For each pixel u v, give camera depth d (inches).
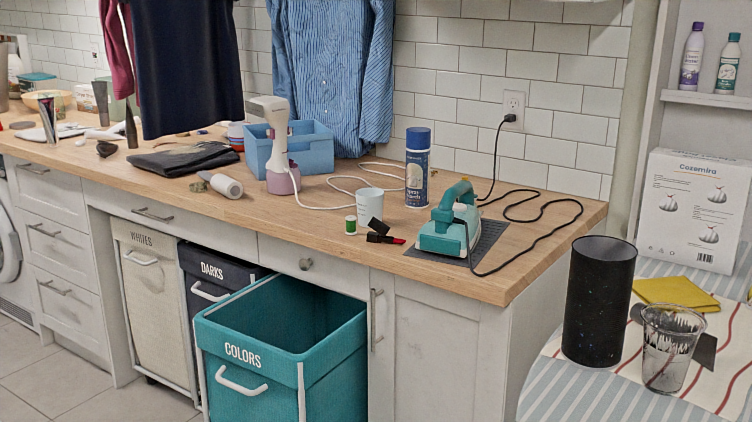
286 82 90.51
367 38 81.56
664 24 59.74
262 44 95.72
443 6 77.28
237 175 81.71
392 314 63.15
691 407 39.57
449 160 82.83
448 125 81.47
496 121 77.53
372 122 83.34
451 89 79.79
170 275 88.83
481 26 75.23
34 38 130.97
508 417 59.95
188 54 88.54
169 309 91.17
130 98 108.60
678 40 63.68
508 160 78.06
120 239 92.30
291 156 80.10
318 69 87.16
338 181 79.44
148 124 85.98
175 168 80.94
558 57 71.10
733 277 55.75
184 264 83.25
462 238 57.04
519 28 72.70
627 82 67.99
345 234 64.09
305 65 88.27
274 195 74.74
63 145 95.08
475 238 60.64
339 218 68.06
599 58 68.63
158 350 96.06
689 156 55.75
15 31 134.39
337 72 85.20
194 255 81.34
